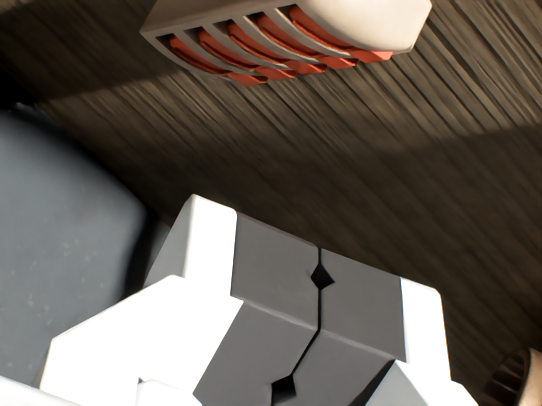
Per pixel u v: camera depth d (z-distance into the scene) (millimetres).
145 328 122
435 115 221
